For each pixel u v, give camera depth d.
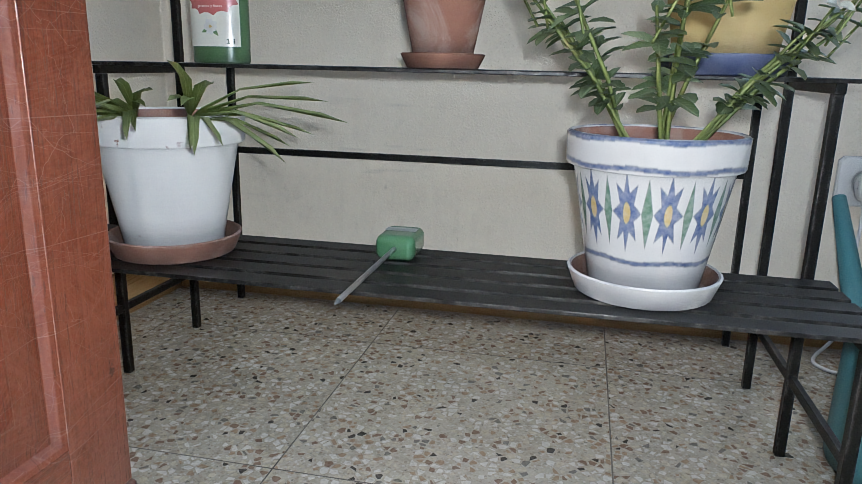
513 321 1.316
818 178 0.790
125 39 1.259
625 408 0.989
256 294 1.435
